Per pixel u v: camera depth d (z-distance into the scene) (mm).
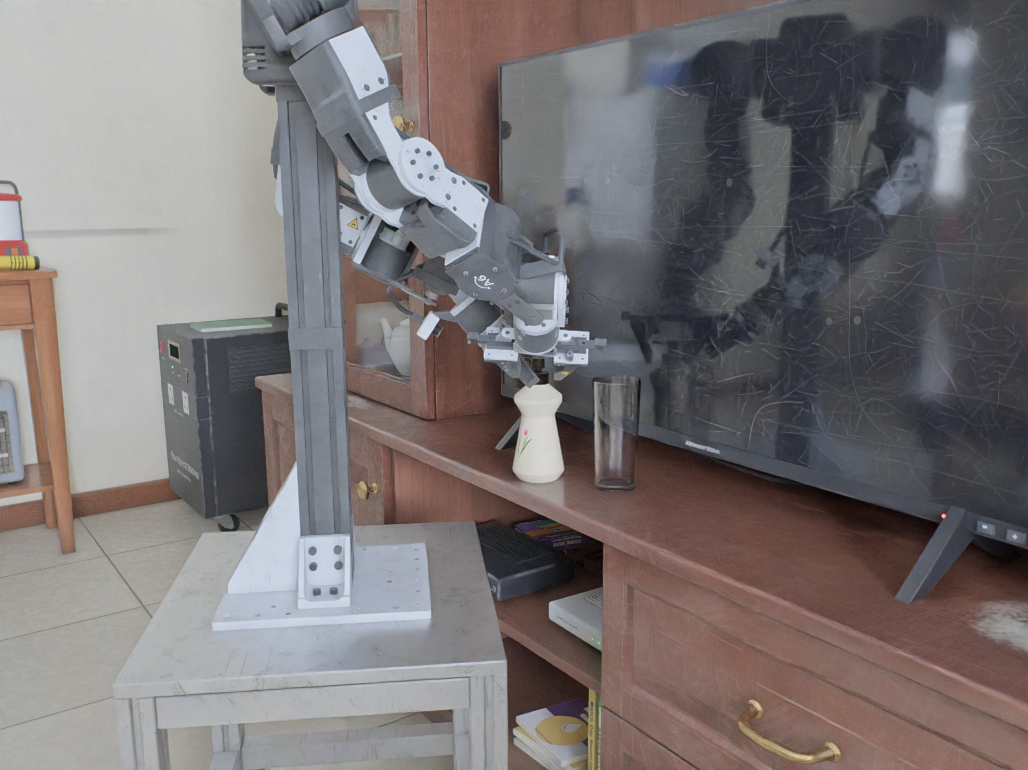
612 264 1353
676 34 1199
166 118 2846
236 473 2652
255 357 2626
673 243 1247
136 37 2762
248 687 960
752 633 978
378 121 908
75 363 2807
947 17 908
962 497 953
